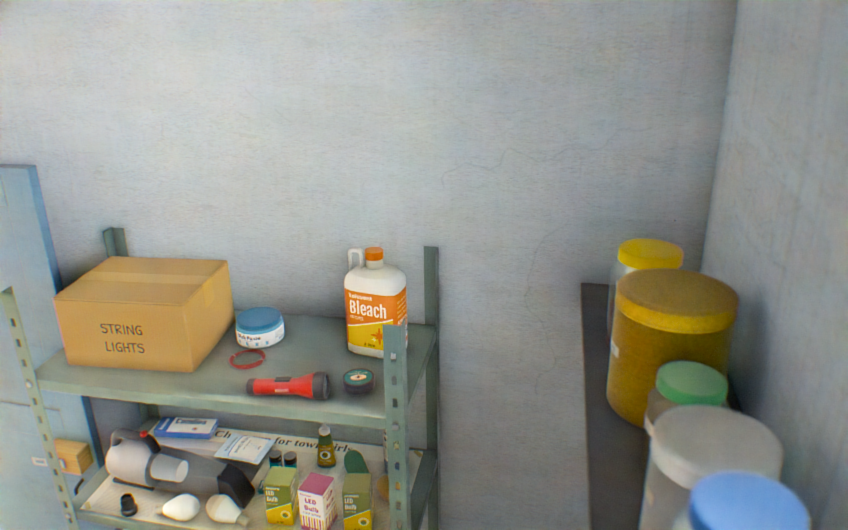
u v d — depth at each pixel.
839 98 0.786
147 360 1.507
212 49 1.552
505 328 1.664
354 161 1.582
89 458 1.895
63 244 1.842
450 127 1.506
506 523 1.887
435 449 1.826
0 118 1.737
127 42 1.588
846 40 0.766
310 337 1.637
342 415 1.353
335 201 1.630
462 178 1.544
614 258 1.542
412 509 1.626
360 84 1.512
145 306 1.454
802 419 0.846
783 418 0.918
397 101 1.509
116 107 1.657
